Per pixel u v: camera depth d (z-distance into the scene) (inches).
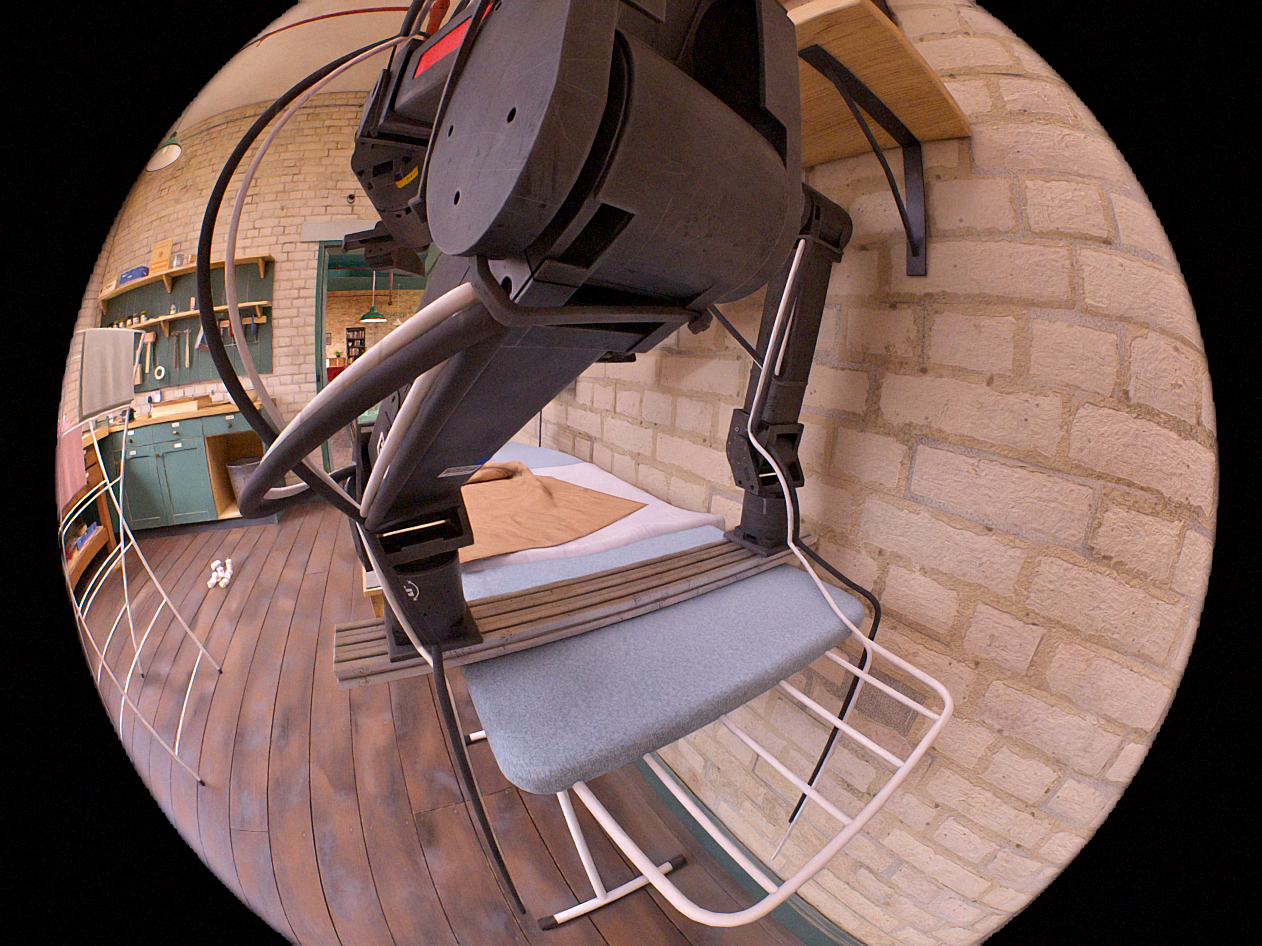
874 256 16.47
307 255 94.54
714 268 3.77
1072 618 10.32
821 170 17.66
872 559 18.66
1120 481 8.76
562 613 13.27
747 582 17.21
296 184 84.58
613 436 38.96
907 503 16.97
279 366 98.99
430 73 4.78
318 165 86.33
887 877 16.02
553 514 23.32
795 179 3.83
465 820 32.31
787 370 15.81
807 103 12.28
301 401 105.53
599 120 2.10
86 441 40.62
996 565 13.38
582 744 8.91
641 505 25.74
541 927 21.78
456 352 3.07
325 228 94.64
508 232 2.55
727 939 21.49
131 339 23.77
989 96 9.00
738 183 3.07
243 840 18.83
